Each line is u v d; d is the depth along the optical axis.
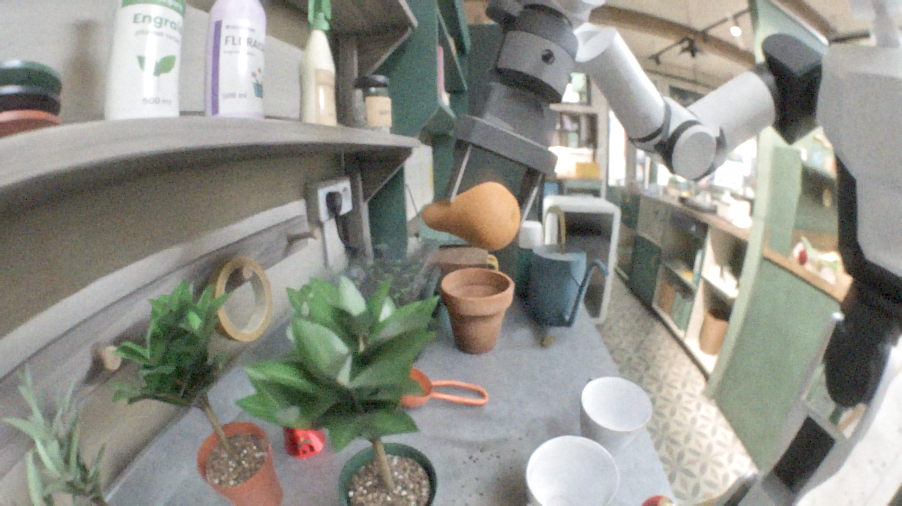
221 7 0.178
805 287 0.623
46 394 0.073
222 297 0.196
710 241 1.432
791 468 0.193
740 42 2.100
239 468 0.210
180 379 0.183
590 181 4.188
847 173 0.126
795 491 0.163
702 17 2.021
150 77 0.127
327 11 0.378
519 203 0.332
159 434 0.212
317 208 0.617
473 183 2.005
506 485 0.280
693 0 1.790
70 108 0.111
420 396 0.416
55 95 0.051
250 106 0.235
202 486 0.227
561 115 4.280
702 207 1.556
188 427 0.255
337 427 0.130
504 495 0.268
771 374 0.767
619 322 2.148
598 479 0.228
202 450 0.213
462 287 0.580
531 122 0.282
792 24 0.528
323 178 0.686
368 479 0.229
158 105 0.142
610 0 2.406
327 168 0.702
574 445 0.253
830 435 0.133
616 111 0.330
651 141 0.329
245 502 0.198
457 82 1.540
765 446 0.677
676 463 0.928
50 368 0.085
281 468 0.286
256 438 0.253
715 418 1.071
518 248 0.701
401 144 0.580
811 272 0.586
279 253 0.474
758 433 0.752
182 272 0.271
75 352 0.118
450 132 0.297
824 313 0.497
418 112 0.750
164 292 0.243
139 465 0.165
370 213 0.849
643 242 2.327
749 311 1.019
